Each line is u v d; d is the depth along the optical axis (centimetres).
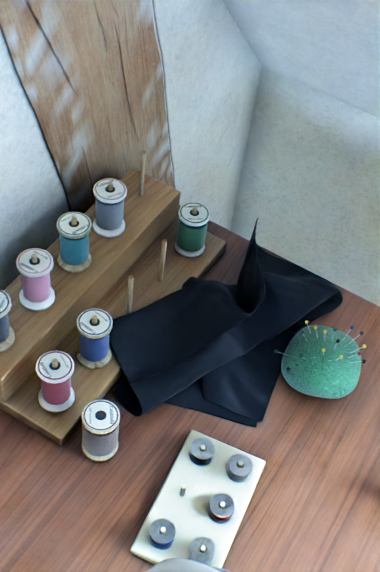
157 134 95.0
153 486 68.0
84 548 64.0
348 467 71.1
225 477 68.3
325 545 66.3
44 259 69.3
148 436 70.9
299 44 96.4
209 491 67.3
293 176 127.2
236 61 107.7
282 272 84.4
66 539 64.3
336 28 83.8
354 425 73.8
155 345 75.1
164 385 72.1
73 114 76.0
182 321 75.9
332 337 73.8
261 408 73.6
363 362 72.0
